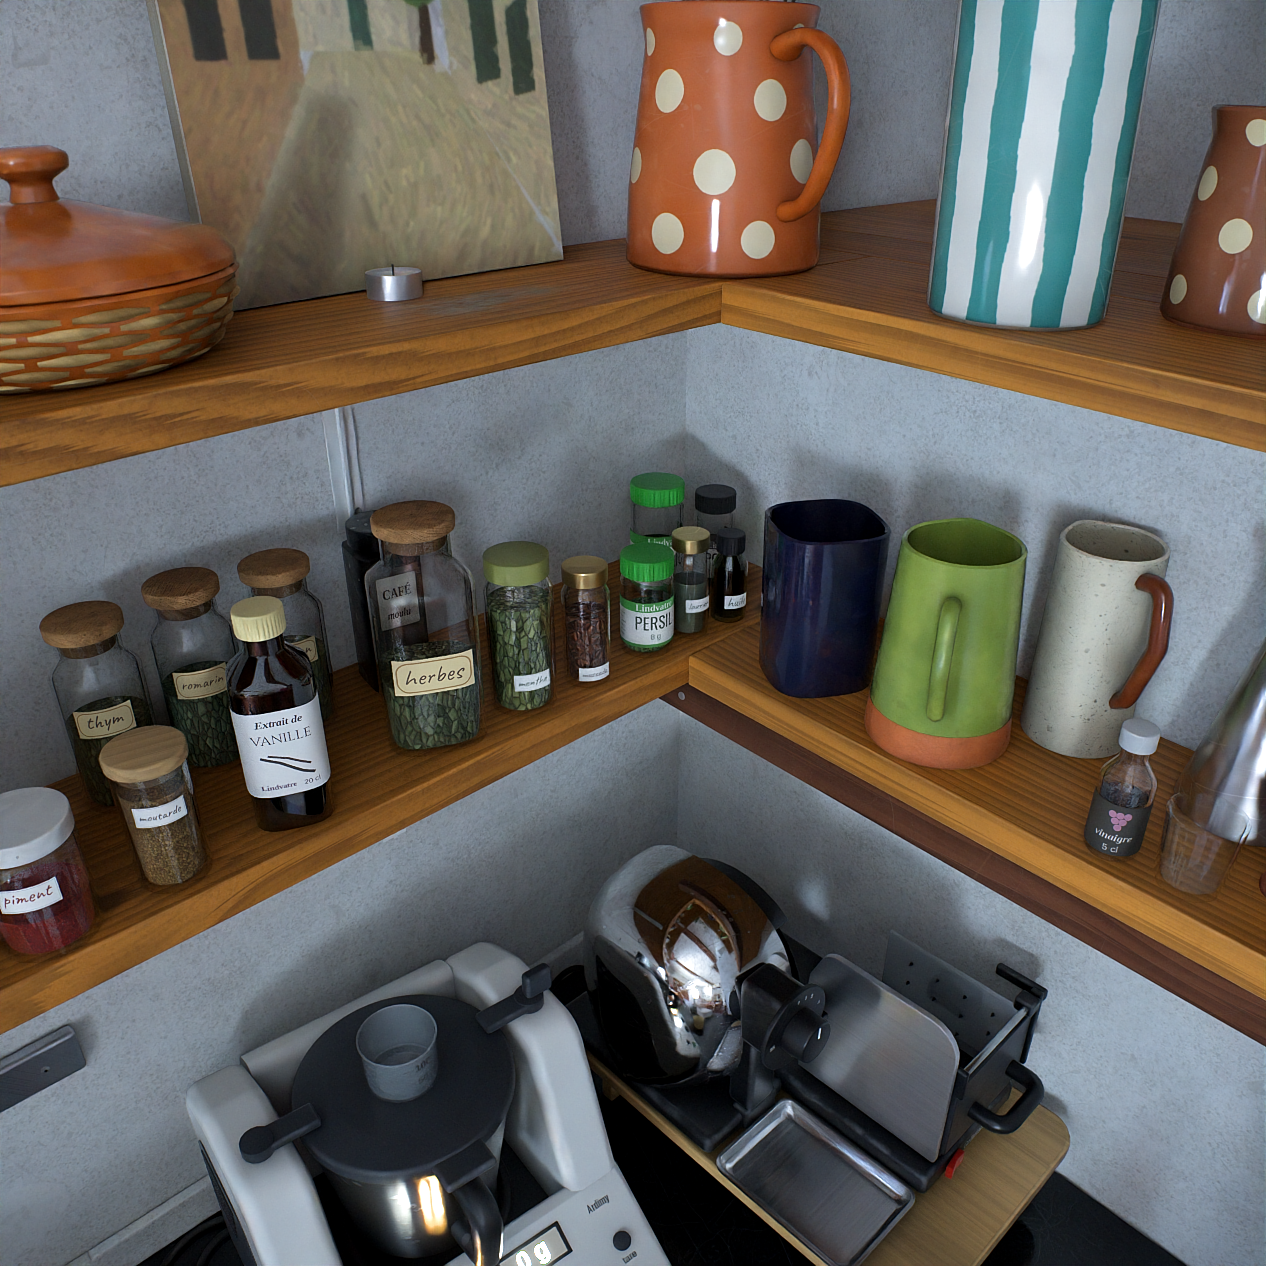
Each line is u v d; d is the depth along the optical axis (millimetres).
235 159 660
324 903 1003
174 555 784
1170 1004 902
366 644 869
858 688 883
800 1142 987
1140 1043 939
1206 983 659
